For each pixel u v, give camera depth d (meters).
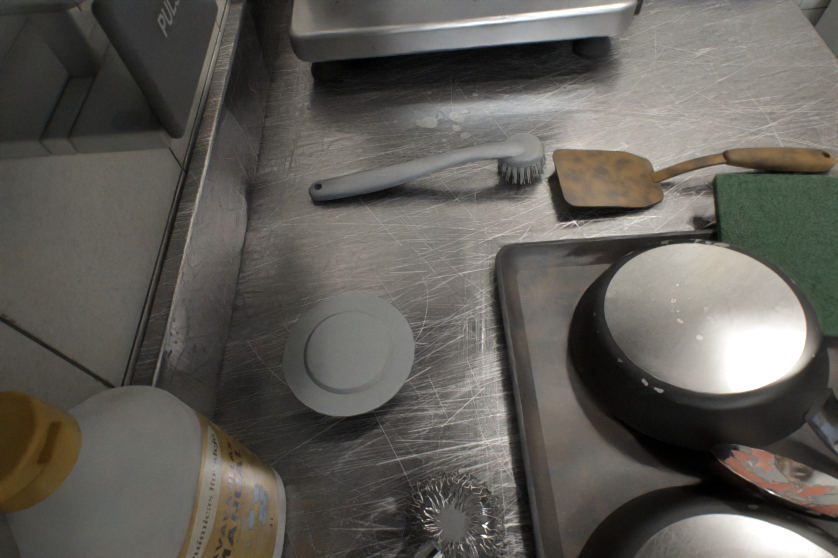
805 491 0.345
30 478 0.172
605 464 0.393
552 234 0.510
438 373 0.442
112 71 0.246
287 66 0.681
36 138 0.225
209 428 0.281
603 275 0.431
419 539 0.349
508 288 0.472
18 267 0.268
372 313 0.444
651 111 0.590
